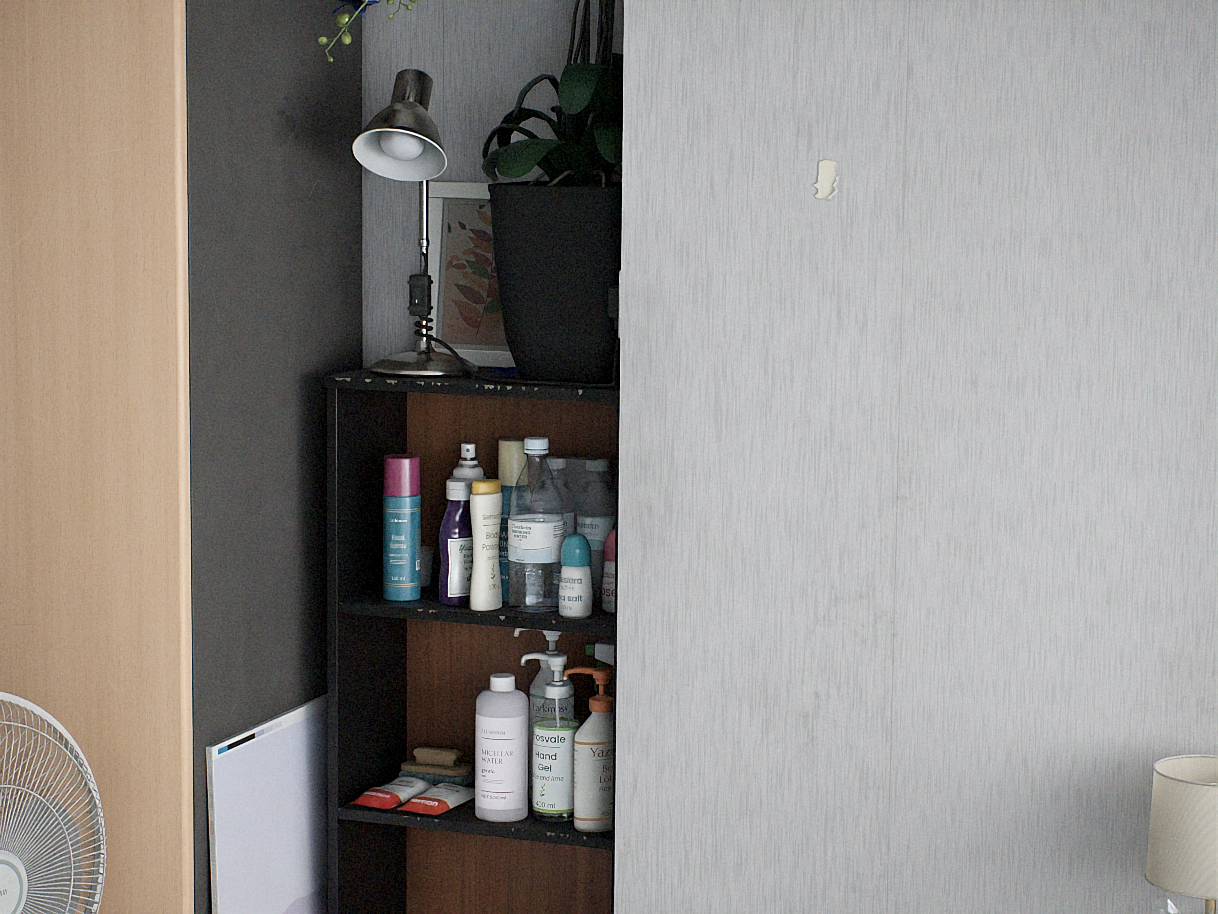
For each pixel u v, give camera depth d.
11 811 3.510
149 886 3.449
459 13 3.720
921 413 3.219
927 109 3.174
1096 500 3.156
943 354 3.201
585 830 3.553
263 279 3.526
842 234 3.228
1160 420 3.119
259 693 3.579
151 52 3.309
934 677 3.251
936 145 3.175
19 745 3.221
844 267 3.232
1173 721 3.154
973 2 3.140
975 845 3.257
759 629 3.323
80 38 3.342
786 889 3.350
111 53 3.329
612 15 3.490
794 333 3.263
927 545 3.235
